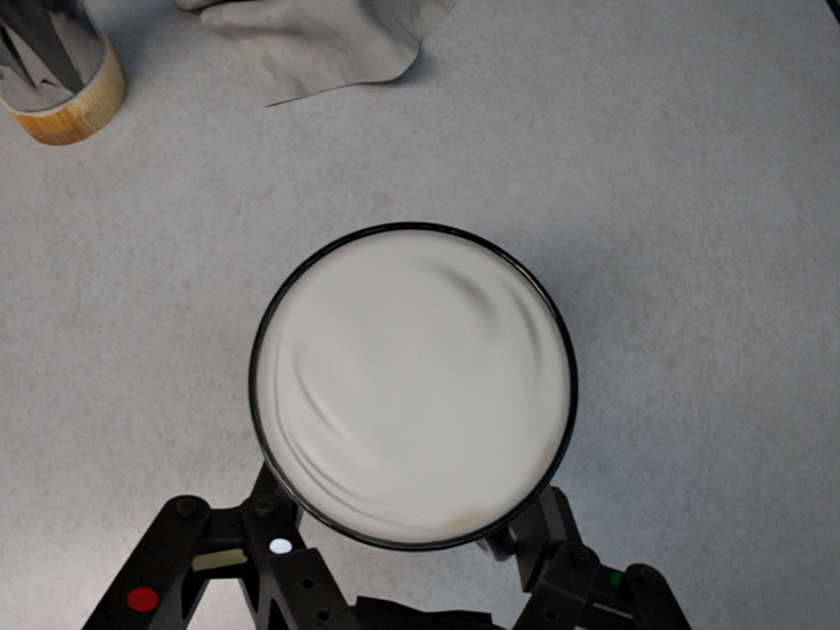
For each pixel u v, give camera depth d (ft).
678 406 0.937
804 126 1.135
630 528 0.878
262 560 0.396
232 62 1.008
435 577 0.830
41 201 0.903
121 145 0.944
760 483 0.919
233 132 0.972
